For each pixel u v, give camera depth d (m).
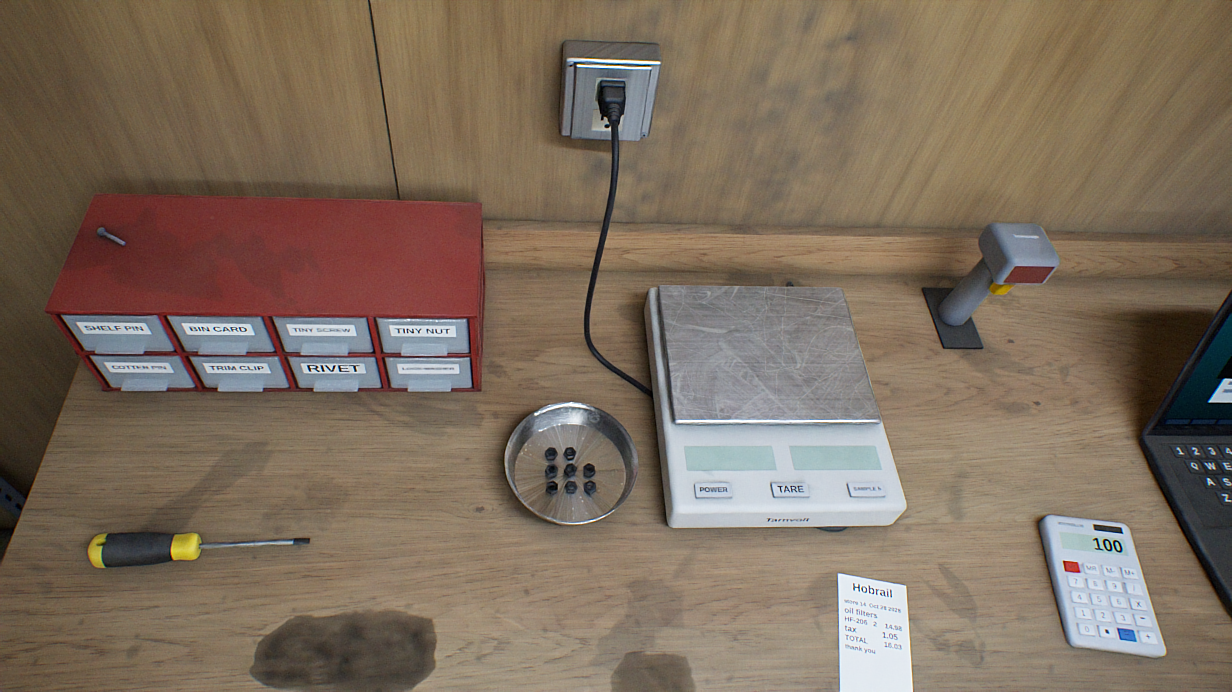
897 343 1.111
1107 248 1.159
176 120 0.928
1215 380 0.985
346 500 0.913
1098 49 0.914
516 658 0.829
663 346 1.001
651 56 0.863
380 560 0.877
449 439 0.969
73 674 0.786
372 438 0.961
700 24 0.864
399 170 1.004
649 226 1.092
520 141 0.977
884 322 1.131
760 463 0.916
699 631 0.860
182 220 0.931
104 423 0.944
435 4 0.830
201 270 0.891
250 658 0.808
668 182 1.042
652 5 0.843
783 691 0.832
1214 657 0.891
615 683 0.823
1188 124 1.010
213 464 0.926
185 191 1.014
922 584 0.911
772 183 1.053
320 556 0.874
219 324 0.876
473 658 0.826
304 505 0.906
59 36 0.837
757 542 0.924
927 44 0.898
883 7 0.858
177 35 0.842
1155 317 1.178
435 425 0.978
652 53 0.866
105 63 0.864
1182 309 1.192
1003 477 1.001
